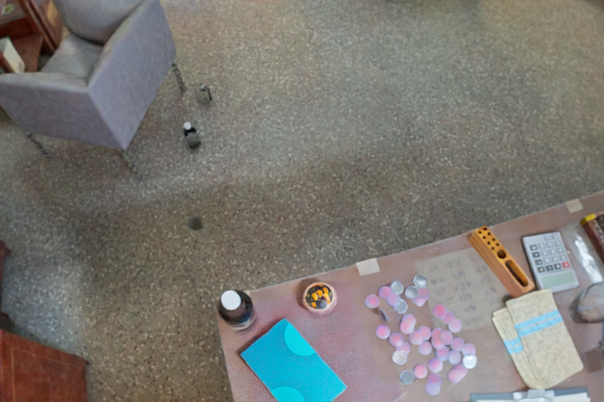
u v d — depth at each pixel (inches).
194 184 88.45
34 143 86.61
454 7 117.31
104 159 92.00
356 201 86.03
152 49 79.60
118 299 76.30
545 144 92.77
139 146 93.55
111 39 71.17
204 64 105.93
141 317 74.67
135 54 74.30
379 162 90.57
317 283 37.78
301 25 112.82
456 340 35.71
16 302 75.55
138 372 69.76
